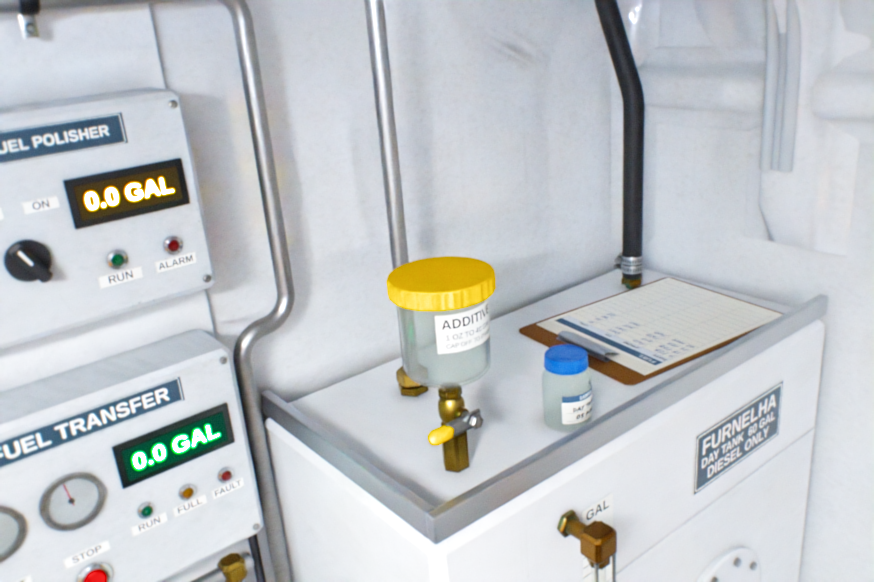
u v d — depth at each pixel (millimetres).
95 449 782
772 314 1125
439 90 1063
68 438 762
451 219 1131
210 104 870
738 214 1222
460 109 1093
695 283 1269
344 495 839
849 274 1112
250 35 818
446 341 735
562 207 1274
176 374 818
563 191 1266
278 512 992
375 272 1068
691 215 1290
